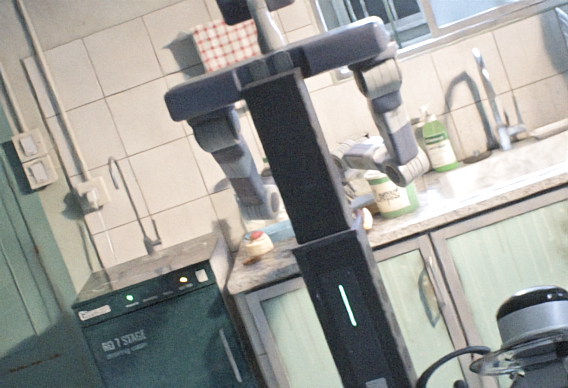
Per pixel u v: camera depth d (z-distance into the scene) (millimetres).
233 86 3628
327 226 3593
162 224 4948
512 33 4764
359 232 3584
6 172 4945
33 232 4981
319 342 4408
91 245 4984
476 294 4355
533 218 4301
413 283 4357
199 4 4795
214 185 4913
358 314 3616
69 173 4929
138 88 4861
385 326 3616
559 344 2322
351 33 3559
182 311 4435
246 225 4832
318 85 4829
